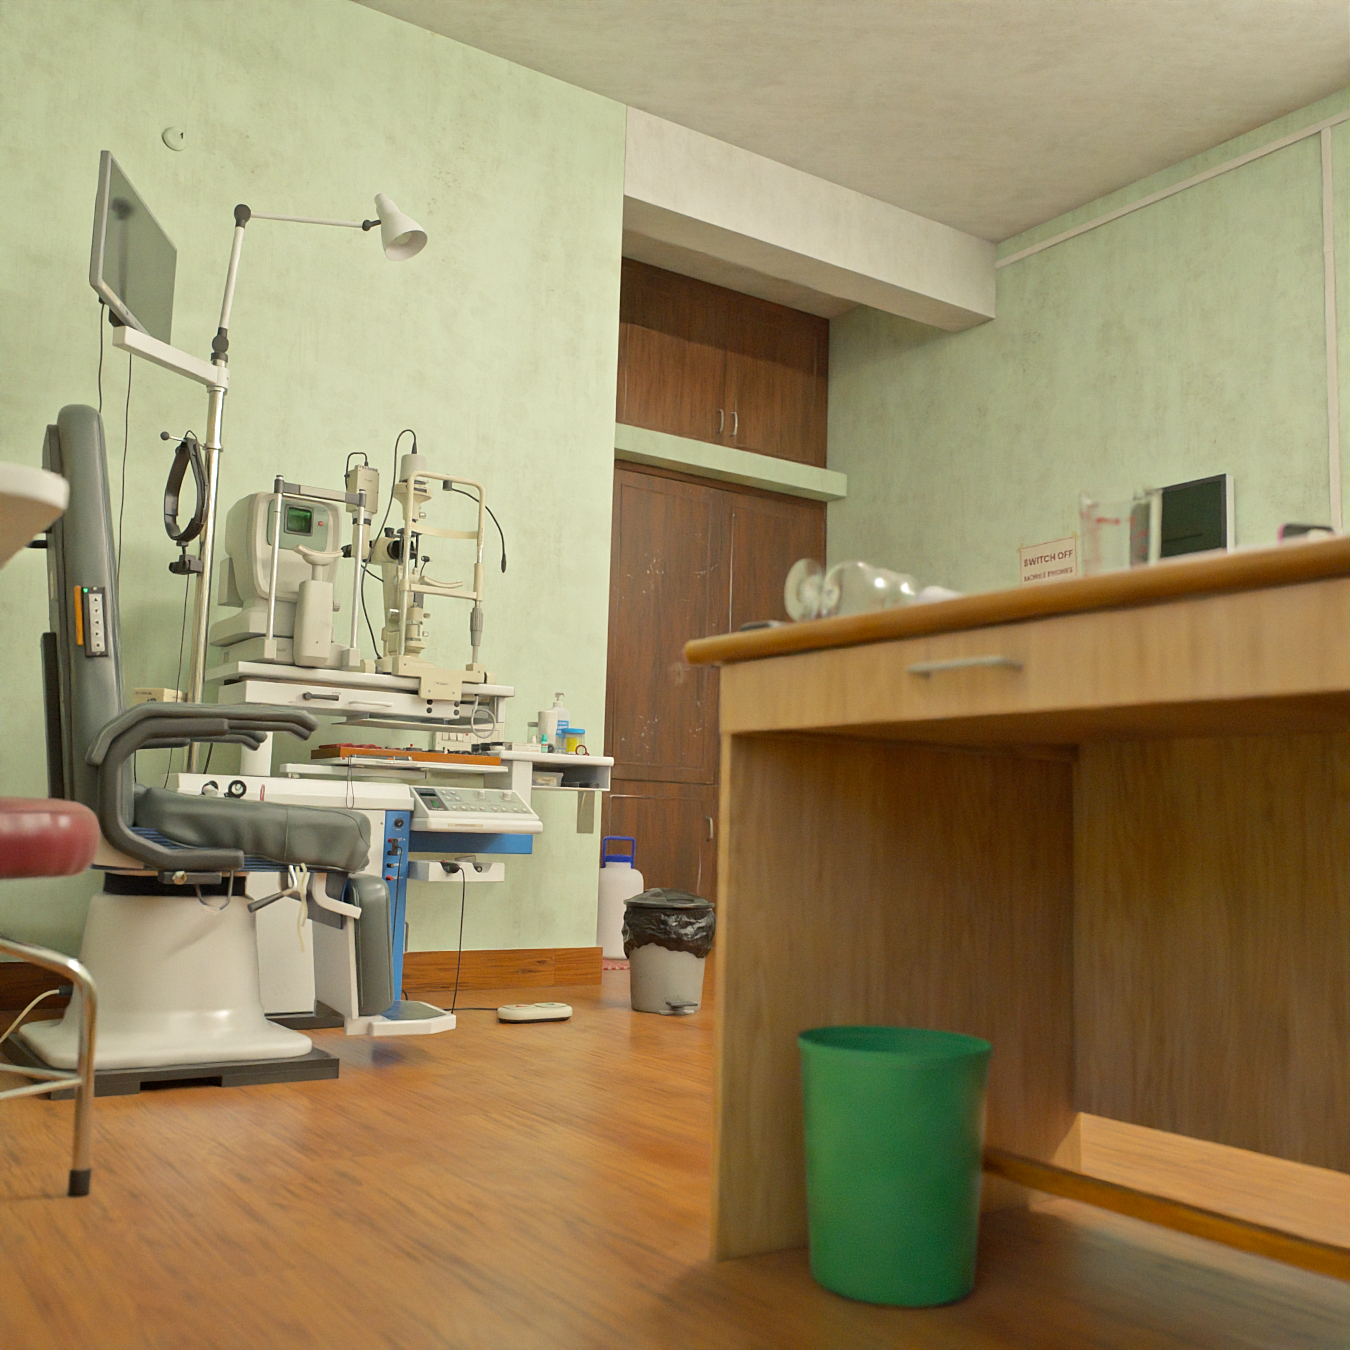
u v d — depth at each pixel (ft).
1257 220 15.747
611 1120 7.863
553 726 13.493
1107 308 17.441
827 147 16.614
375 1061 9.552
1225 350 15.945
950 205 18.036
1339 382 14.735
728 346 20.876
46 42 12.247
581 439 15.083
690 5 13.840
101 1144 6.921
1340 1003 5.503
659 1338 4.517
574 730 13.580
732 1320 4.705
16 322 11.924
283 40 13.504
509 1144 7.195
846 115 15.862
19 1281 4.874
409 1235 5.558
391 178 14.042
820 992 5.727
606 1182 6.484
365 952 9.253
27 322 11.974
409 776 11.960
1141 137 16.150
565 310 15.098
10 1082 8.422
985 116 15.789
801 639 5.014
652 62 14.889
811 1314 4.787
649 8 13.912
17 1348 4.267
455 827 11.523
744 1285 5.072
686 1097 8.608
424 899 13.626
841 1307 4.868
